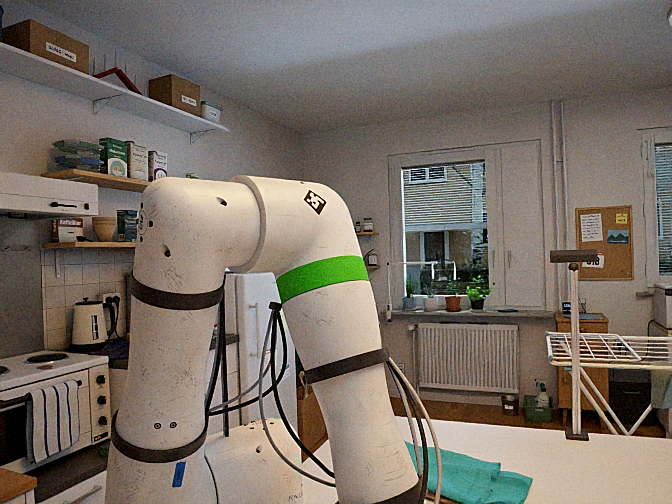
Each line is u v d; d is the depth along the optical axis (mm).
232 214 533
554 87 3456
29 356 1948
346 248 617
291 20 2369
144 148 2511
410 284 4153
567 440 1312
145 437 561
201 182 534
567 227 3694
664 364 1471
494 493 1015
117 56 2457
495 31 2544
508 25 2475
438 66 3024
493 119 3944
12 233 1995
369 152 4366
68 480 1580
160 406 558
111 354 2025
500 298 3969
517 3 2248
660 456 1175
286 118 4086
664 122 3466
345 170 4459
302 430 3111
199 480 638
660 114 3475
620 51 2817
